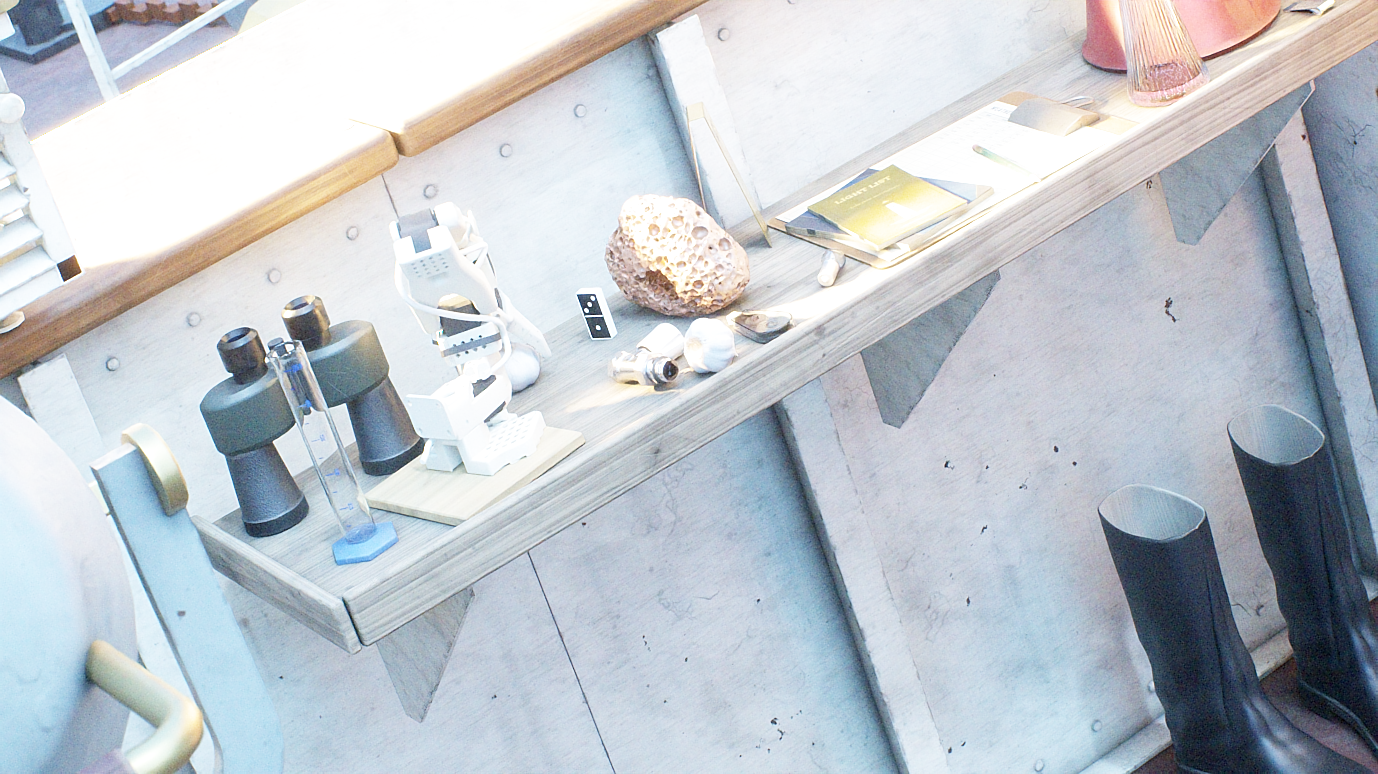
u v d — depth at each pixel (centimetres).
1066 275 348.9
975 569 350.2
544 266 312.7
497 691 319.5
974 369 344.5
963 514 347.7
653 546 326.3
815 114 326.6
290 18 309.6
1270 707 345.0
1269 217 363.8
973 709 354.1
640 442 276.7
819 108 326.7
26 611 157.5
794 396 324.0
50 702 158.2
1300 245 358.5
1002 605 353.3
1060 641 359.1
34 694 157.5
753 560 333.5
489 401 280.0
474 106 296.9
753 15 320.1
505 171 308.2
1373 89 350.5
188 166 305.1
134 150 302.8
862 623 334.6
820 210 307.6
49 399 279.8
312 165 290.2
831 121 327.8
